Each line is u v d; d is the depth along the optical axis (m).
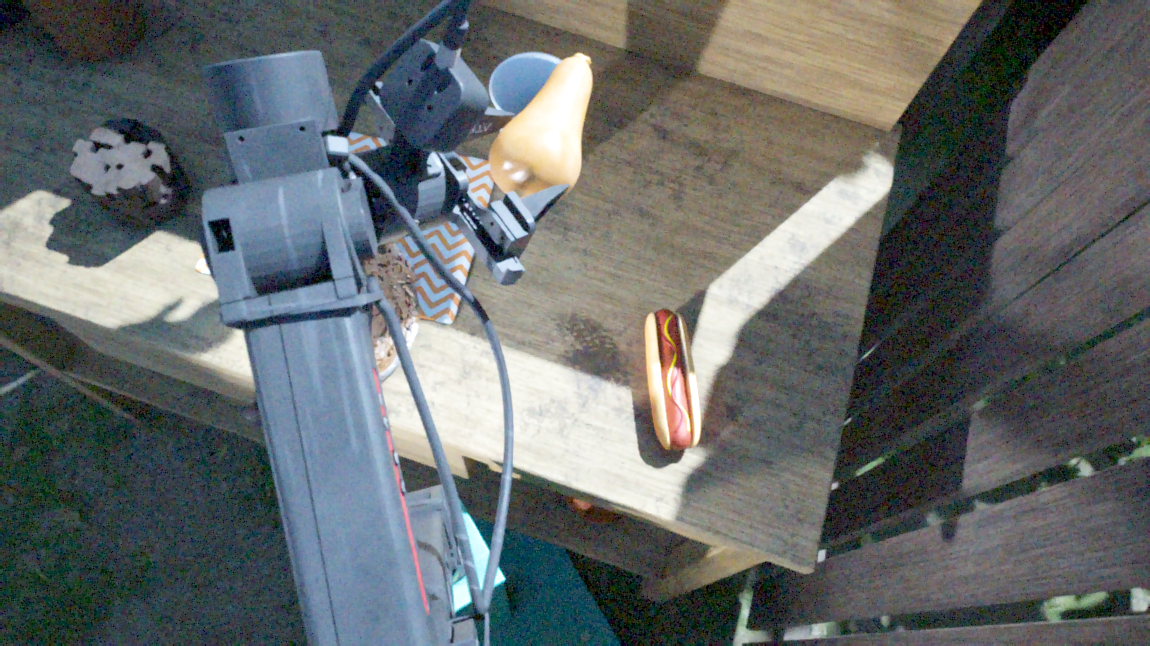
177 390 1.316
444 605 0.454
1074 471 1.708
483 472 1.303
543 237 0.857
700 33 0.910
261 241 0.352
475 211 0.493
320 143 0.403
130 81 0.893
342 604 0.346
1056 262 0.810
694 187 0.899
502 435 0.765
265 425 0.351
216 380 0.846
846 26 0.838
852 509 1.119
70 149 0.852
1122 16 0.821
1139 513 0.557
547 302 0.826
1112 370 0.638
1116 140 0.754
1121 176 0.724
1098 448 0.644
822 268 0.870
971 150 1.126
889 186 0.922
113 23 0.868
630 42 0.957
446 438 0.759
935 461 0.904
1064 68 0.915
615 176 0.896
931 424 0.973
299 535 0.346
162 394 1.311
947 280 1.084
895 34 0.828
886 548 0.962
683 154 0.916
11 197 0.823
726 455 0.775
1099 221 0.740
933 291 1.118
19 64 0.890
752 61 0.922
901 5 0.795
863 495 1.095
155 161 0.772
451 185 0.483
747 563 0.902
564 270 0.843
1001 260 0.913
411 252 0.834
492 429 0.767
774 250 0.874
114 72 0.896
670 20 0.907
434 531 0.594
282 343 0.353
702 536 0.754
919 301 1.152
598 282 0.840
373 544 0.351
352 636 0.345
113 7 0.857
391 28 0.955
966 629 0.730
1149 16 0.788
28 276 0.790
